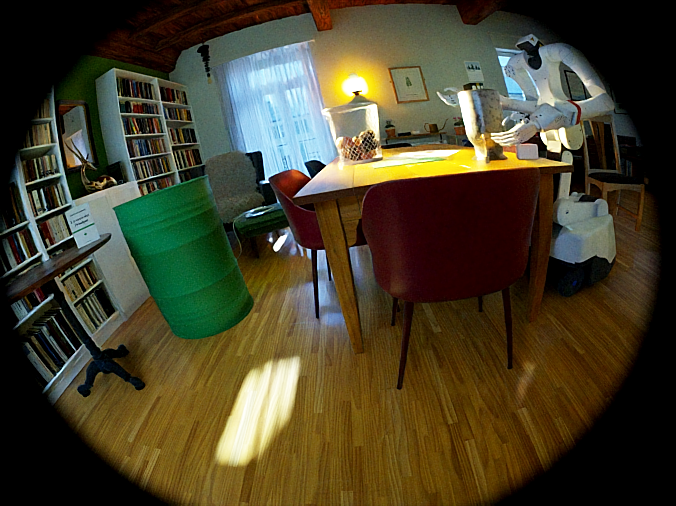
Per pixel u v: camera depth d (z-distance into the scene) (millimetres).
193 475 609
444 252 650
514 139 796
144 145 2312
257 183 3344
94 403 915
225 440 780
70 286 1311
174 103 2826
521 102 1128
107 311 1612
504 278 675
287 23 2787
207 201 1403
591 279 1031
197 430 824
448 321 1232
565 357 788
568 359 772
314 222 1228
